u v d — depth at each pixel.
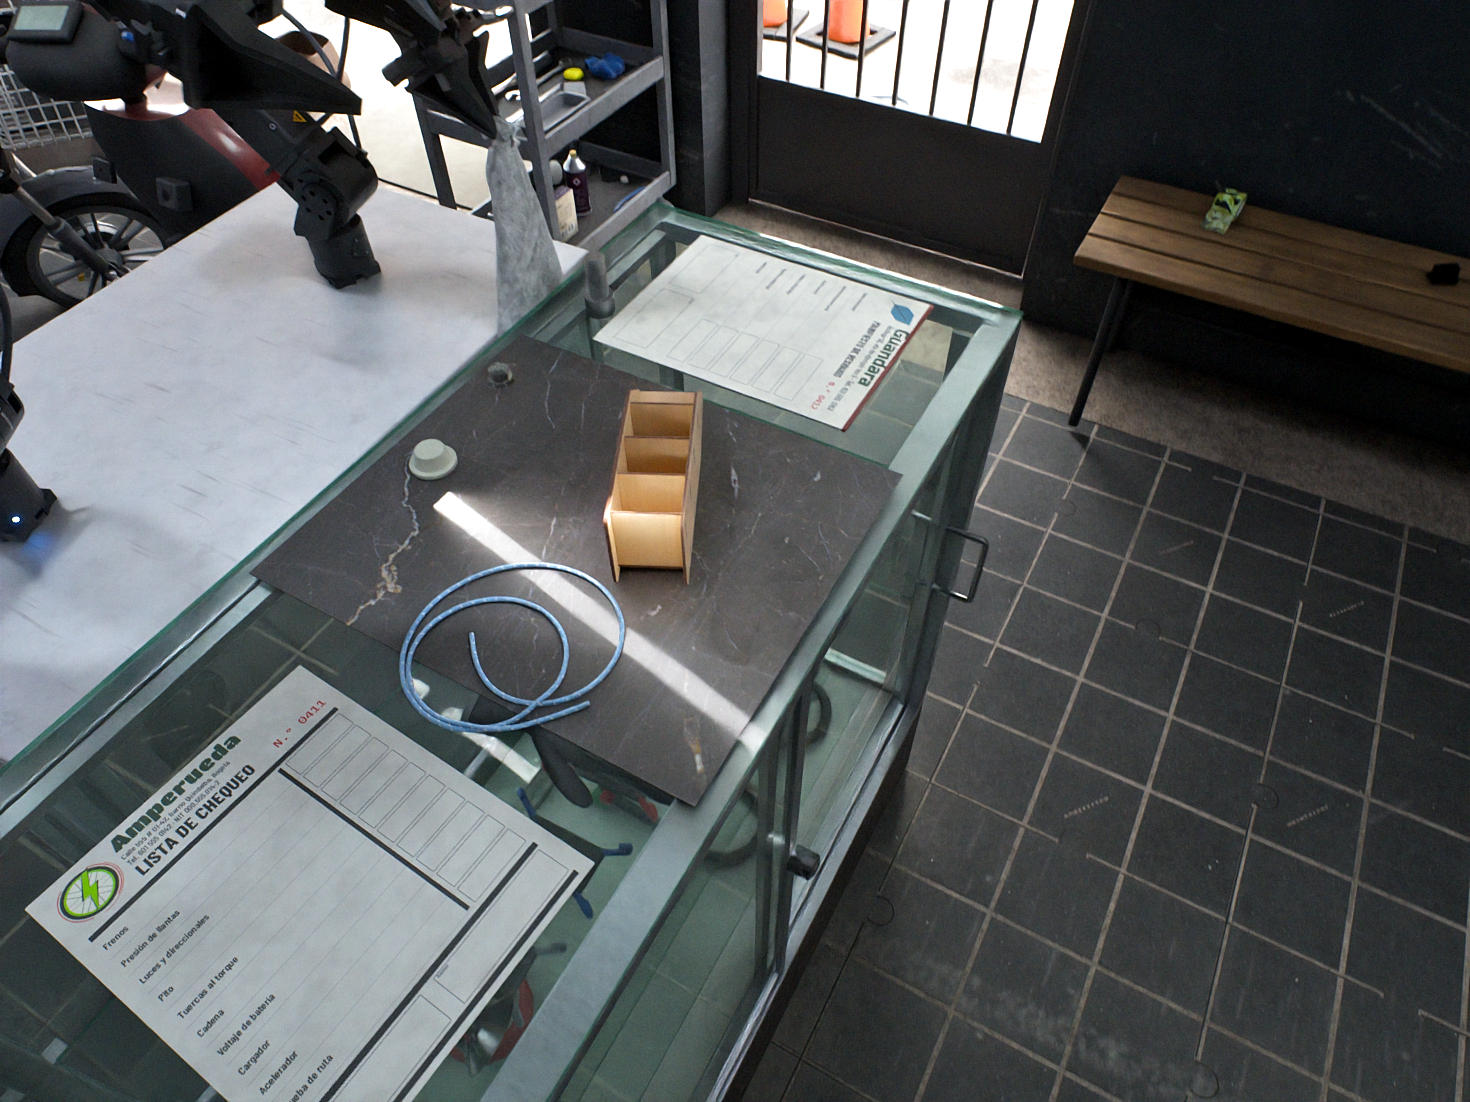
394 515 0.825
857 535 0.809
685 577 0.763
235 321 1.035
